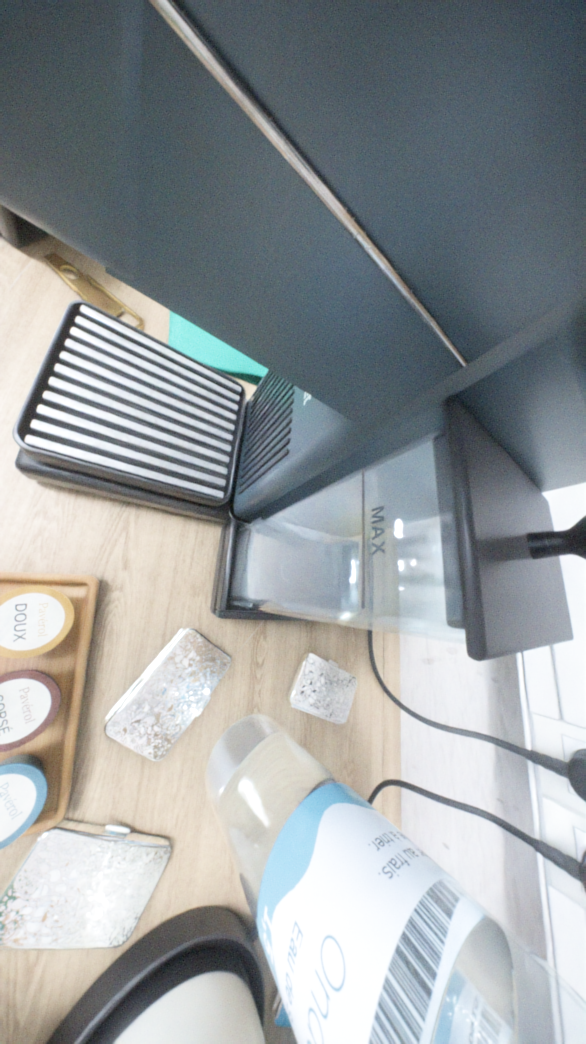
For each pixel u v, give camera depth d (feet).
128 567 0.702
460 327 0.205
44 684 0.492
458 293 0.182
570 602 0.726
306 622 1.016
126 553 0.705
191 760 0.706
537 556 0.316
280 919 0.356
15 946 0.450
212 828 0.704
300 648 0.980
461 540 0.222
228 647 0.824
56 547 0.618
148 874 0.581
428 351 0.228
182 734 0.705
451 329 0.207
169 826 0.648
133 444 0.617
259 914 0.391
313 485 0.520
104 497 0.695
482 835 0.891
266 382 0.735
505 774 0.877
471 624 0.203
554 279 0.167
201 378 0.747
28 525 0.594
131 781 0.621
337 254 0.166
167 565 0.762
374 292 0.186
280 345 0.234
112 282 0.796
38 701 0.483
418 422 0.317
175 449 0.727
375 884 0.332
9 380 0.613
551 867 0.646
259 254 0.169
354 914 0.312
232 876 0.710
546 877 0.664
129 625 0.680
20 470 0.542
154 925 0.593
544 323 0.198
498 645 0.210
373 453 0.393
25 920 0.462
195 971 0.549
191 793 0.691
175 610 0.753
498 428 0.314
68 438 0.539
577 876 0.570
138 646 0.684
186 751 0.703
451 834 0.970
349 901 0.324
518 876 0.792
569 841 0.631
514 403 0.273
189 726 0.719
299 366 0.255
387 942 0.281
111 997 0.486
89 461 0.558
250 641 0.871
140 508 0.744
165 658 0.688
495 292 0.179
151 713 0.645
